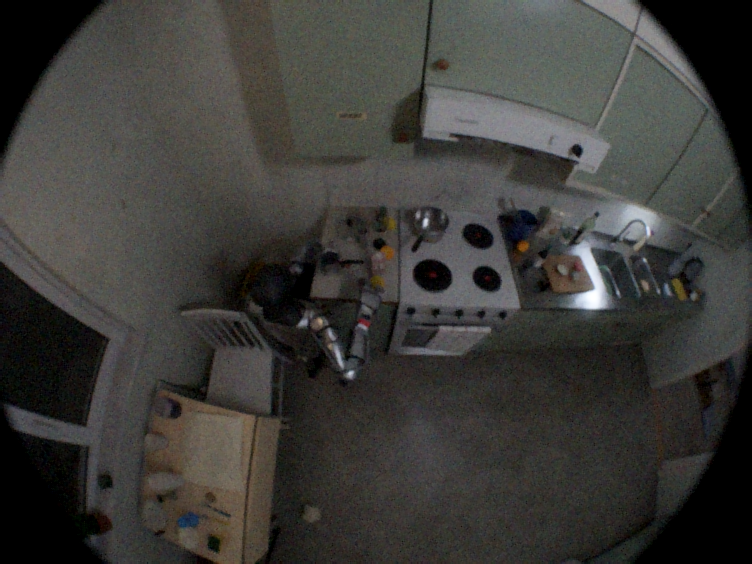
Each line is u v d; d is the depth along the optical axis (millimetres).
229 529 696
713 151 354
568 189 1137
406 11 402
